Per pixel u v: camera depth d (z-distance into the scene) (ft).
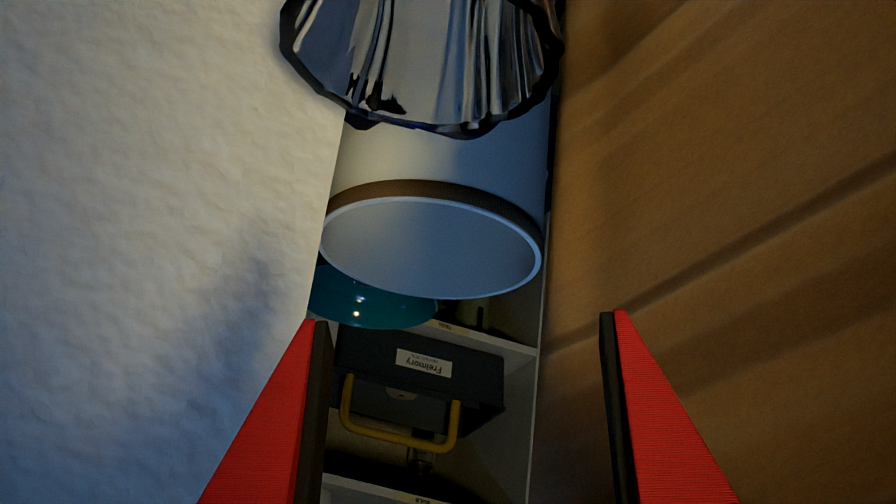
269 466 0.487
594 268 0.809
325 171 1.037
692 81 0.770
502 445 7.723
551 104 2.742
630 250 0.770
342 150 1.988
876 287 0.541
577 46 0.960
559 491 0.744
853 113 0.601
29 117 0.958
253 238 0.979
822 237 0.591
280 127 1.043
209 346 0.919
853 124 0.598
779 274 0.613
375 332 7.524
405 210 2.256
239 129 1.026
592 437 0.734
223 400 0.901
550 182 3.049
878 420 0.511
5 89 0.963
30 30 0.998
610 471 0.700
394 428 8.841
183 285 0.936
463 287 2.158
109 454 0.850
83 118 0.976
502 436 7.771
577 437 0.750
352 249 2.148
